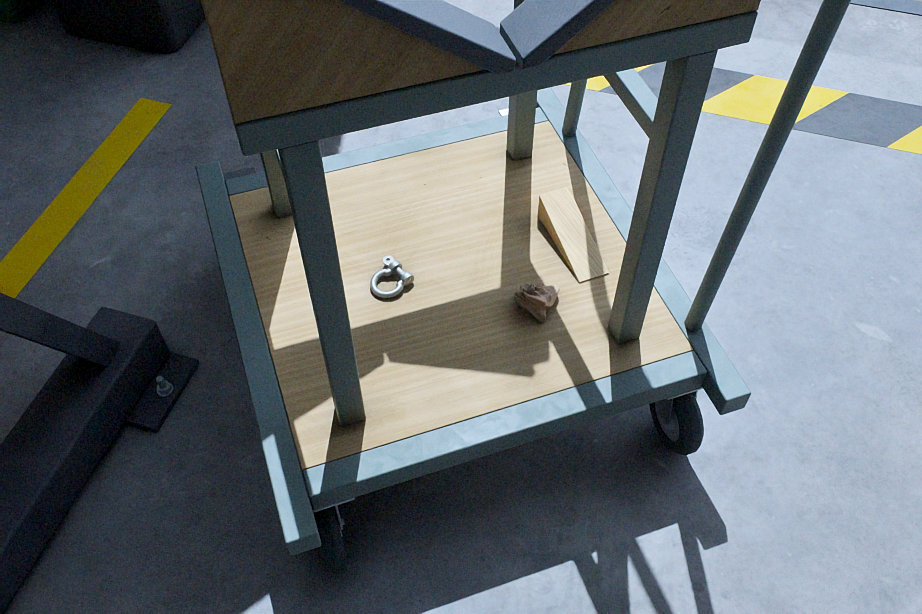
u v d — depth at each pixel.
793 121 0.949
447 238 1.342
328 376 1.073
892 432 1.363
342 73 0.719
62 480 1.229
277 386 1.175
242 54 0.674
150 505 1.282
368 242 1.336
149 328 1.360
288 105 0.725
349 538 1.252
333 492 1.087
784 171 1.728
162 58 1.946
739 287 1.543
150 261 1.576
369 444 1.120
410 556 1.236
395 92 0.751
